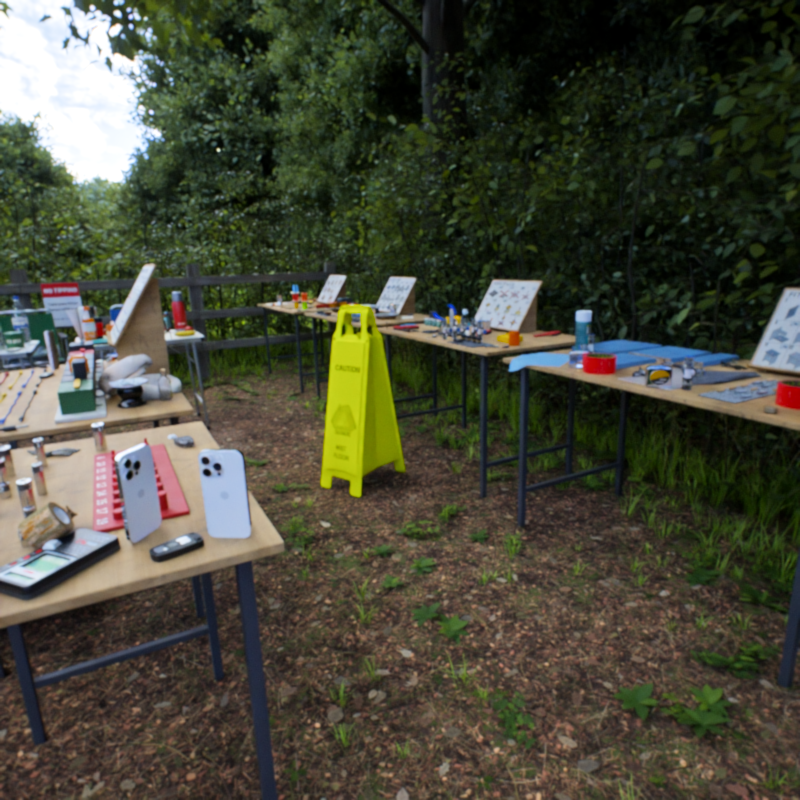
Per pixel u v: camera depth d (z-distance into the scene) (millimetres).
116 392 1890
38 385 2072
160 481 1057
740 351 2643
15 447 2434
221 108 16118
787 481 2653
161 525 937
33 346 3648
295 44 12915
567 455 3052
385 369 2940
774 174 2260
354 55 9975
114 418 1612
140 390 1739
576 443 3289
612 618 1851
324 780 1302
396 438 3091
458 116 6144
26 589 732
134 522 874
